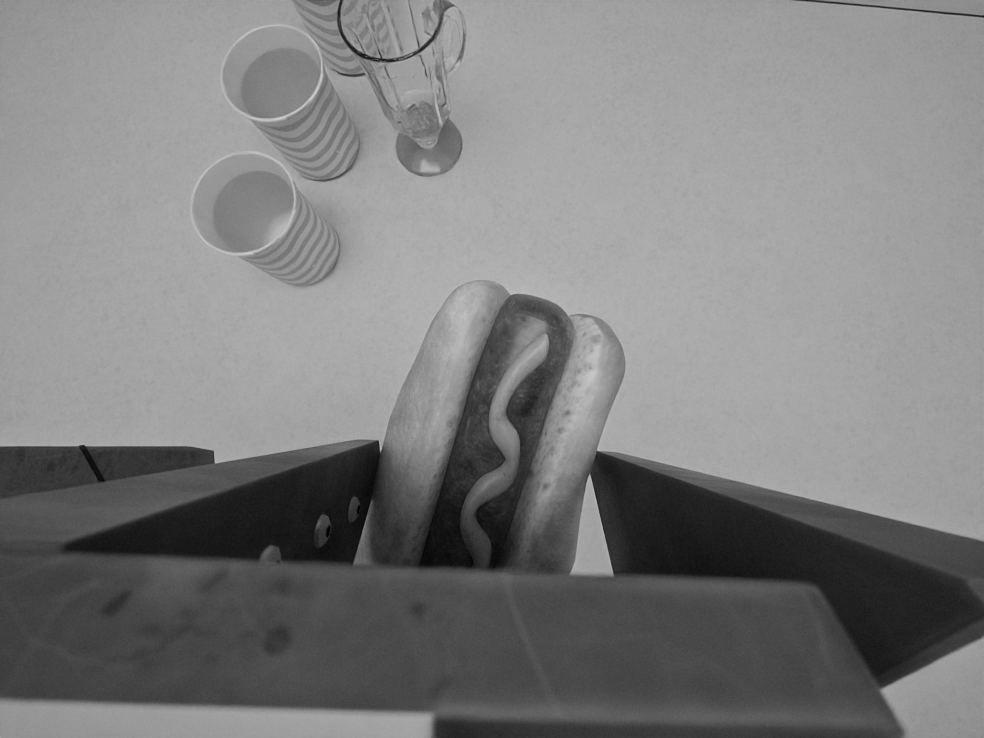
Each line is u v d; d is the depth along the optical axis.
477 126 0.434
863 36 0.426
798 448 0.388
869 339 0.395
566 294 0.412
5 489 0.070
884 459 0.383
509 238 0.420
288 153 0.387
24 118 0.459
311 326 0.420
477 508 0.102
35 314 0.434
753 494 0.064
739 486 0.071
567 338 0.102
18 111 0.460
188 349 0.423
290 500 0.065
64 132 0.455
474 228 0.423
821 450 0.387
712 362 0.399
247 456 0.409
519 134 0.431
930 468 0.381
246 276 0.428
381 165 0.434
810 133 0.418
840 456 0.385
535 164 0.427
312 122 0.356
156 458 0.086
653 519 0.084
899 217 0.406
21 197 0.449
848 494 0.382
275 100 0.398
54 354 0.429
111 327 0.429
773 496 0.063
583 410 0.101
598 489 0.121
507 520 0.112
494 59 0.441
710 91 0.427
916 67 0.420
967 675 0.362
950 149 0.410
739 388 0.396
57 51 0.465
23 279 0.439
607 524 0.112
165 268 0.433
